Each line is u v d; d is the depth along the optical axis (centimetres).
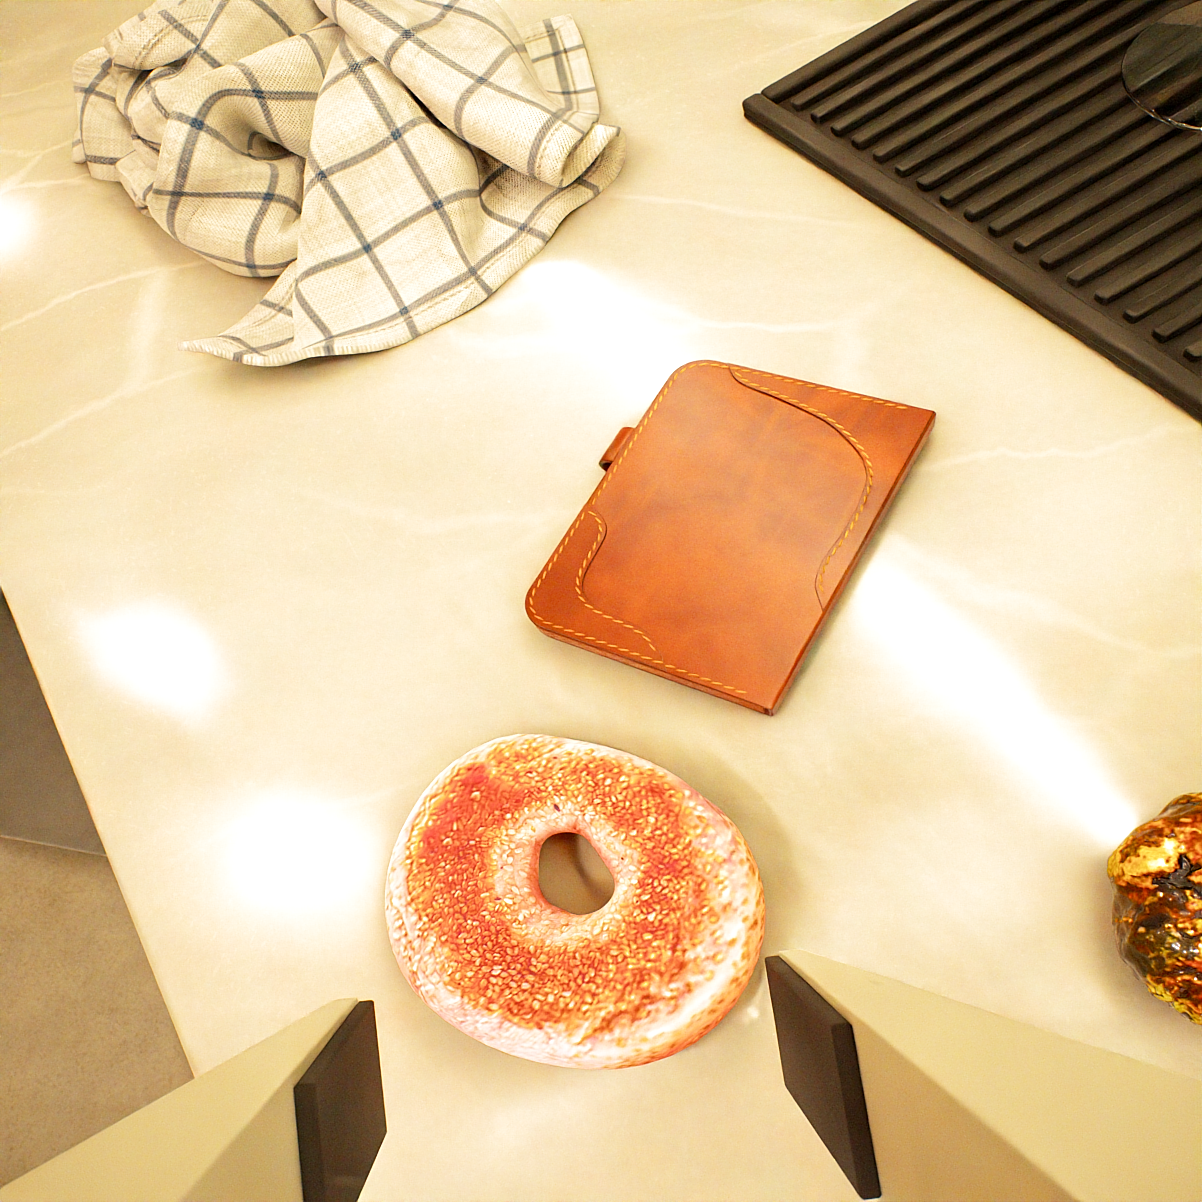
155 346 40.3
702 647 27.9
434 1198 24.5
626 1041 22.4
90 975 128.0
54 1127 120.5
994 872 24.8
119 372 40.1
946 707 26.8
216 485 36.3
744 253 35.3
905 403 31.1
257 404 37.6
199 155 35.6
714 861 24.0
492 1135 24.8
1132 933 21.6
